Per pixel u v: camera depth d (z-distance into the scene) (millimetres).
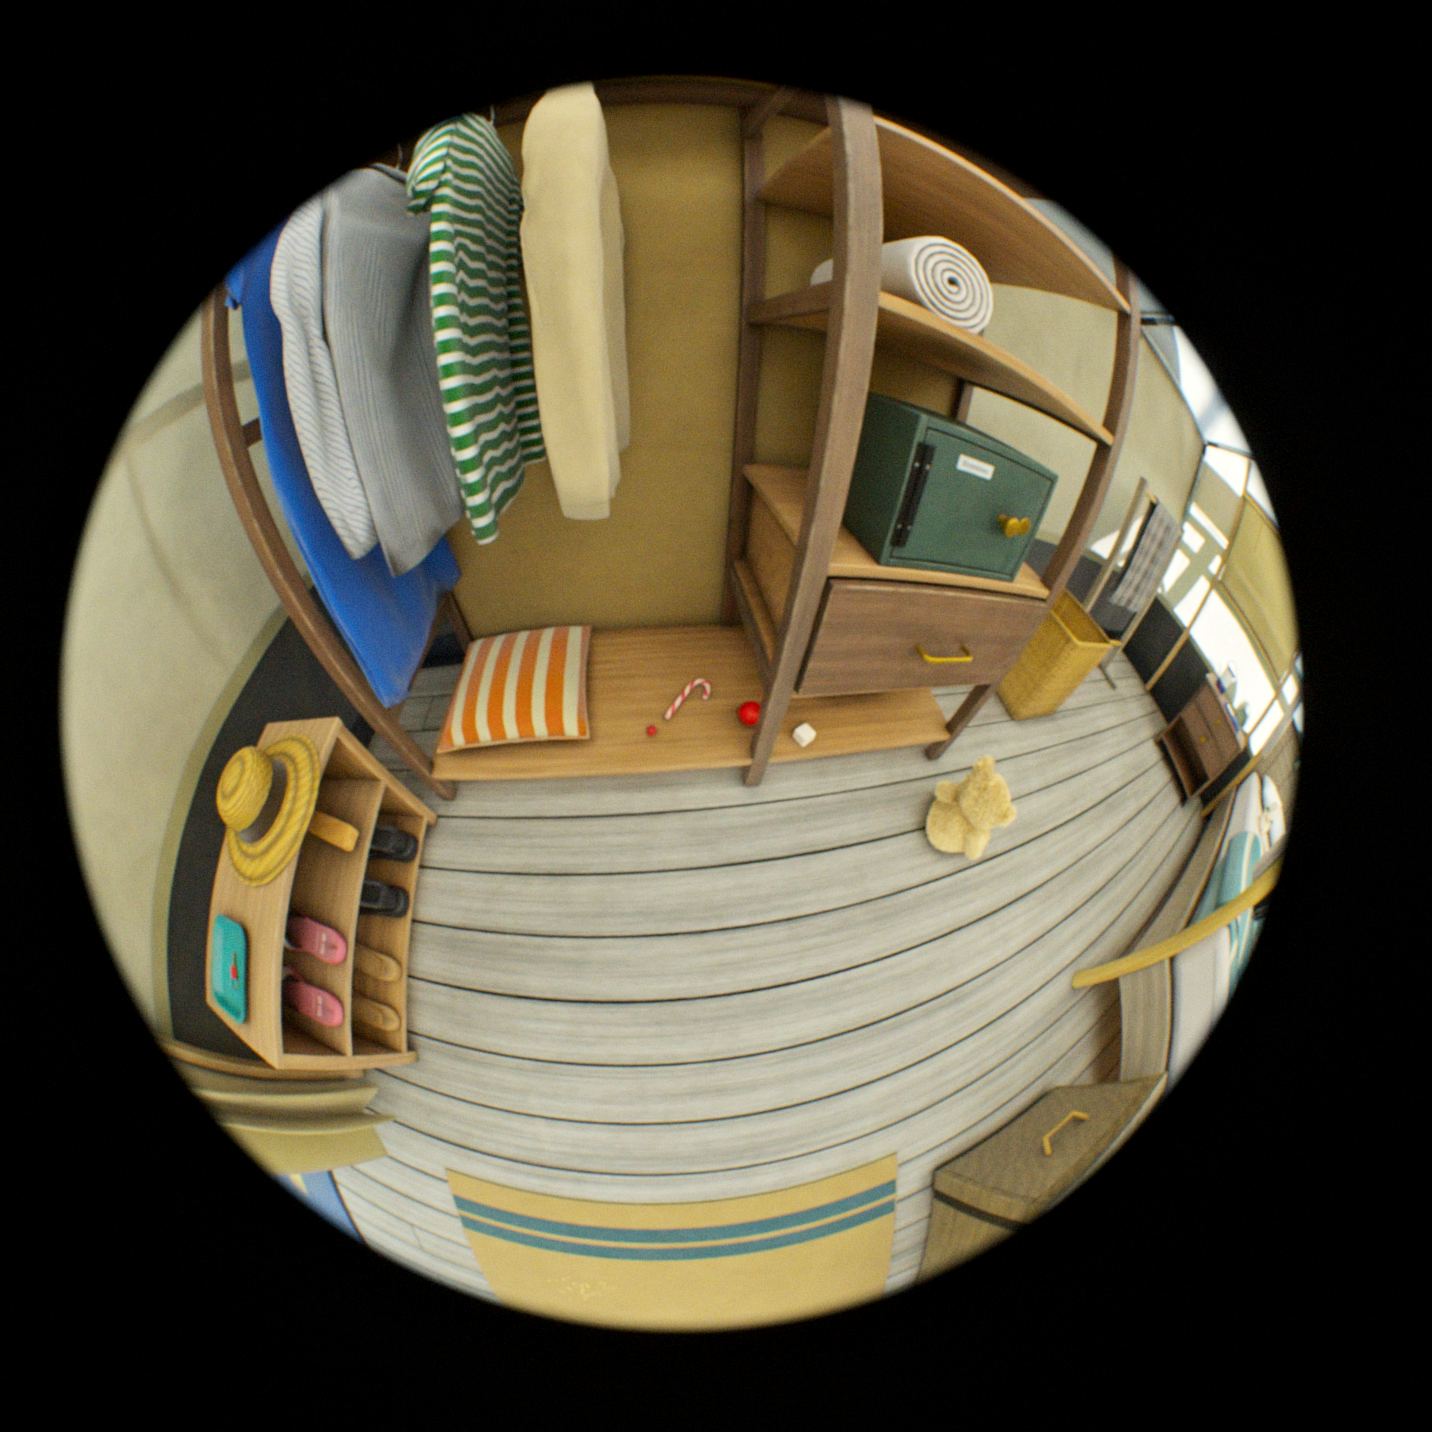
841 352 253
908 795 914
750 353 551
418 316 295
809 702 952
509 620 1060
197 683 321
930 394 592
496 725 797
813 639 565
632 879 800
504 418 403
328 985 366
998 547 437
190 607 281
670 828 880
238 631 443
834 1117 425
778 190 201
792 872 805
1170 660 932
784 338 534
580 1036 570
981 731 1040
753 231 320
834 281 202
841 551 495
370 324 199
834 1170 323
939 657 555
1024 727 1044
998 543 431
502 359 350
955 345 245
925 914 707
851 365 263
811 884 784
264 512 274
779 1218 237
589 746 870
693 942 711
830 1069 506
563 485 349
